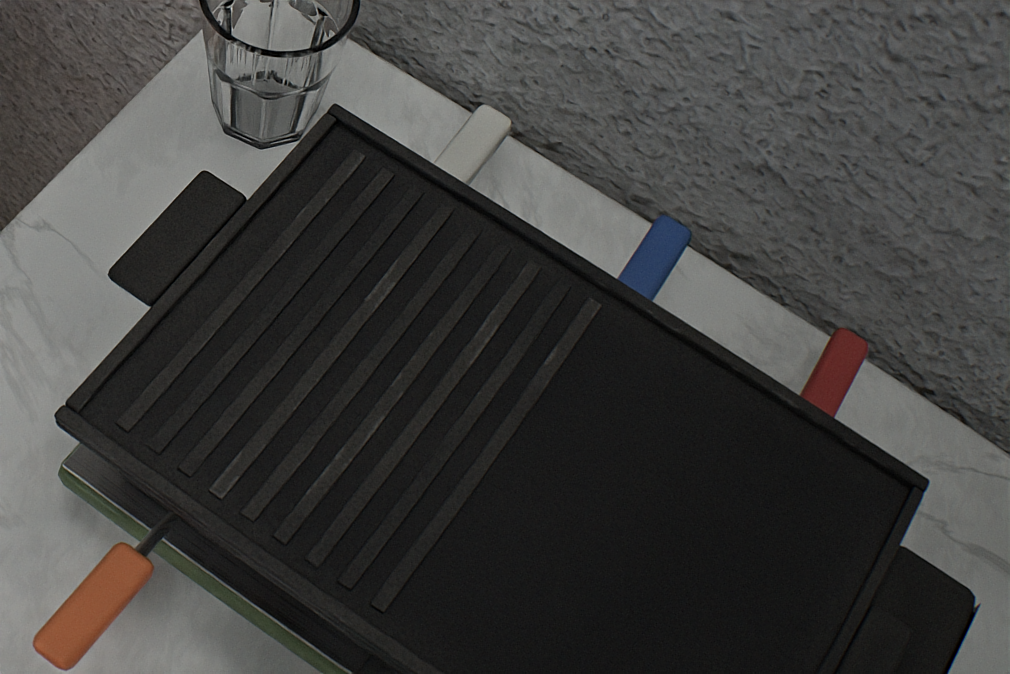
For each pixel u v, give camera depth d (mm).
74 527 786
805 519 680
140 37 1175
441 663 645
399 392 724
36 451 812
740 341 848
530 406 718
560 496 692
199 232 773
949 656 654
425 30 948
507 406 720
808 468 696
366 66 966
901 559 685
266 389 727
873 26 708
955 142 714
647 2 806
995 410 806
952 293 778
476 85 949
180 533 748
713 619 653
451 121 941
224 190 787
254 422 717
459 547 678
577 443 708
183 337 743
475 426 714
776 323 855
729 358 727
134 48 1191
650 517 685
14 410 826
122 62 1217
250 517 686
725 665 639
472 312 751
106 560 712
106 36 1207
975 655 724
